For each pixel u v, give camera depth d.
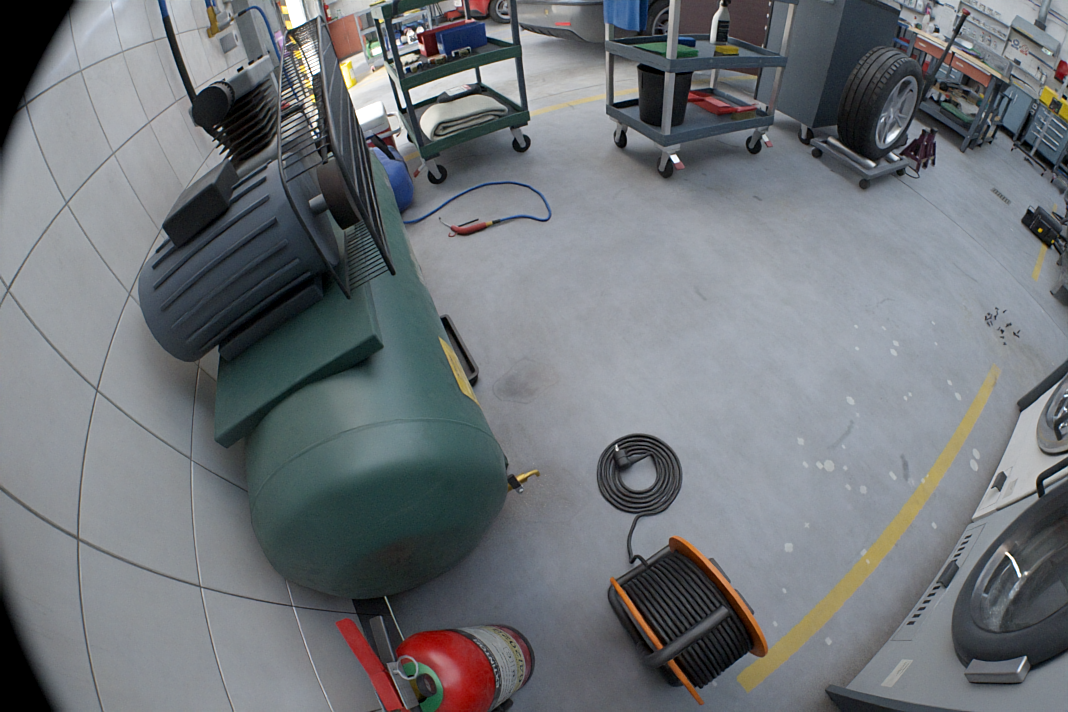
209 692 0.166
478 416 0.576
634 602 0.567
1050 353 1.186
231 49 0.584
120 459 0.191
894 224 1.568
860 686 0.590
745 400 1.045
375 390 0.436
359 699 0.420
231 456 0.448
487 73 2.731
